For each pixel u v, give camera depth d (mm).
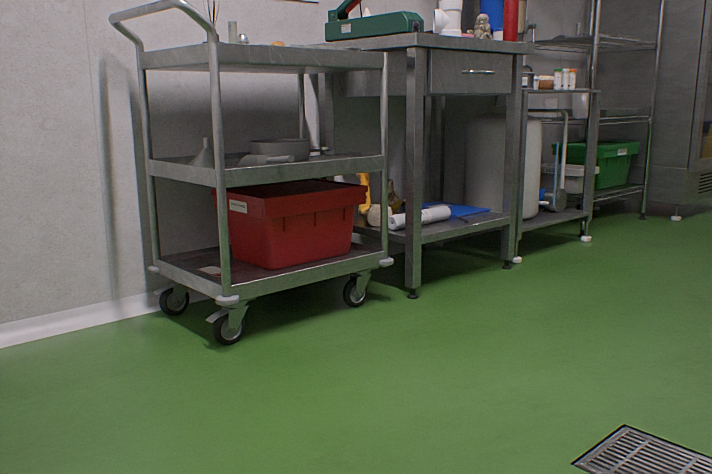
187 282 1848
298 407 1410
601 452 1220
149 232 2062
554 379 1540
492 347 1741
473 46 2119
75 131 1858
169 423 1345
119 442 1272
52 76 1793
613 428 1310
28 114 1766
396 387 1504
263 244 1900
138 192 2016
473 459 1201
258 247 1927
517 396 1454
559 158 3445
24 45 1733
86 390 1502
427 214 2311
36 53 1756
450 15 2197
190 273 1823
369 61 1895
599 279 2384
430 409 1396
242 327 1786
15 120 1747
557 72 2756
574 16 3570
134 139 1980
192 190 2142
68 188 1870
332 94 2364
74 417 1374
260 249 1921
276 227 1879
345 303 2128
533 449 1234
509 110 2405
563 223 3453
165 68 1790
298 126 2398
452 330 1871
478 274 2465
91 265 1951
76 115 1853
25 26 1727
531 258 2705
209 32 1535
